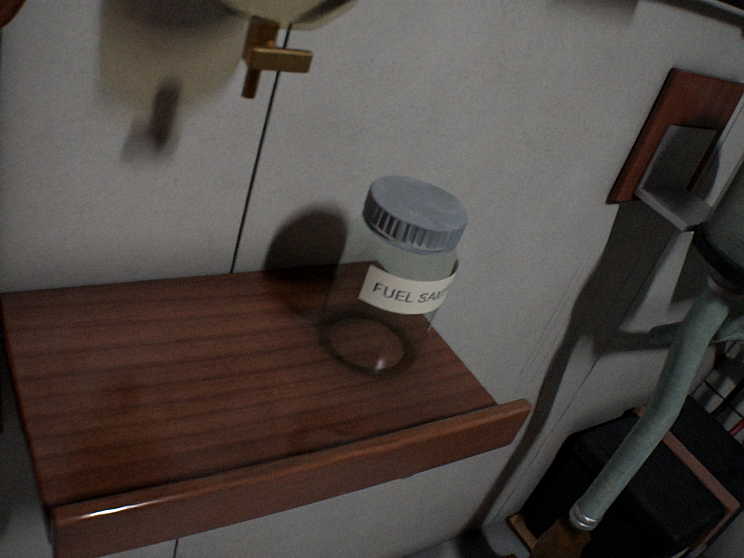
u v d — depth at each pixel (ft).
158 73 1.447
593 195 2.528
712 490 3.587
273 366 1.630
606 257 2.850
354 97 1.741
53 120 1.390
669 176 2.616
